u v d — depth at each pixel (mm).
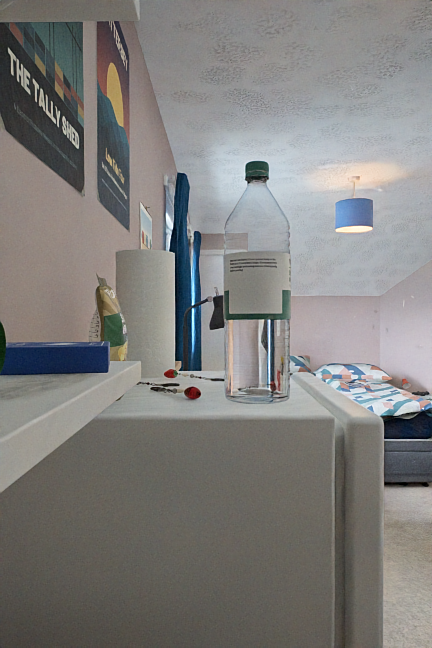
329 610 539
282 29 1738
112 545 541
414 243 5078
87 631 543
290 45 1844
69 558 541
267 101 2320
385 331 5633
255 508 538
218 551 539
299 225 4908
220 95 2257
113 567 541
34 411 202
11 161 695
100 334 602
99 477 539
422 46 1847
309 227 4928
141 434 538
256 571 539
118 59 1423
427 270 5277
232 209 4653
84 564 541
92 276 1136
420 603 2247
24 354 329
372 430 535
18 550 542
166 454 538
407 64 1983
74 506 540
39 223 803
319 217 4820
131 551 540
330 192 4024
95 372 339
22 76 730
